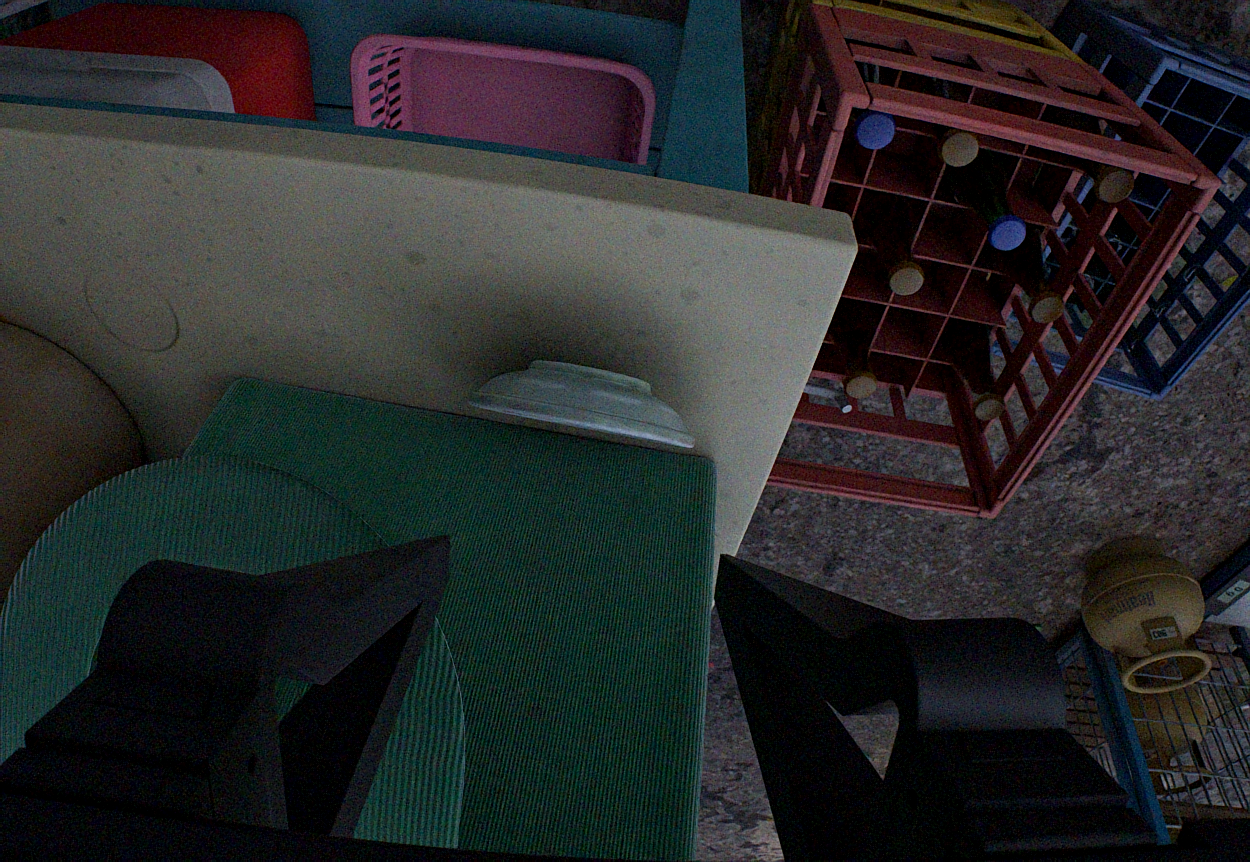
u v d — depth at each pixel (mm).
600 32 748
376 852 56
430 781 151
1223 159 883
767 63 958
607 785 253
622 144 832
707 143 403
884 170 721
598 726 268
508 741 263
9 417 325
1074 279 657
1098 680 1612
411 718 151
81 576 155
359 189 287
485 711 270
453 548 316
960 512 757
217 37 681
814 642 104
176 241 315
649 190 289
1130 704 1664
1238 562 1502
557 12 738
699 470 360
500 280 310
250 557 156
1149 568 1440
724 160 389
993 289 830
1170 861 59
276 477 156
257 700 73
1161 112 832
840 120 492
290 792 98
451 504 331
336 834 96
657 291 304
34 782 56
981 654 80
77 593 154
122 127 290
